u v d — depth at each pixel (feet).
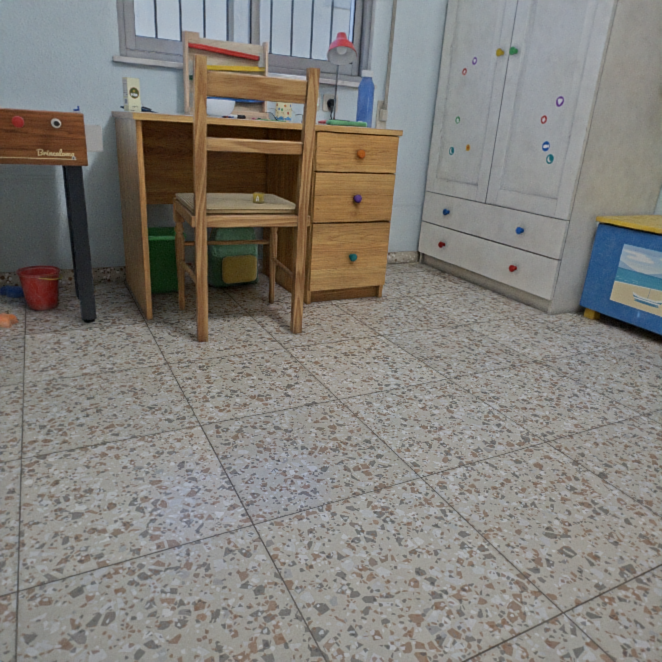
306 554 3.239
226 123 6.346
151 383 5.183
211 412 4.740
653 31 7.004
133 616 2.765
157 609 2.813
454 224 9.544
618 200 7.816
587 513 3.761
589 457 4.436
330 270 7.679
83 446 4.140
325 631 2.752
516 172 8.181
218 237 8.061
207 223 5.775
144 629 2.699
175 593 2.915
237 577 3.043
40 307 6.833
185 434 4.385
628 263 7.255
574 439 4.691
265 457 4.152
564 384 5.746
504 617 2.901
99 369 5.396
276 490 3.787
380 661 2.616
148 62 7.380
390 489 3.877
